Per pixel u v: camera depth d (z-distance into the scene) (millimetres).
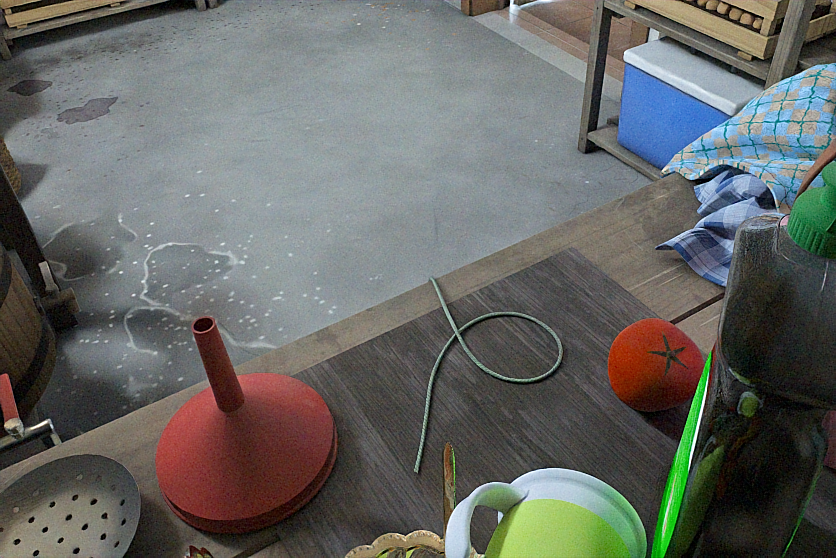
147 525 476
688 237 634
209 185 2334
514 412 530
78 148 2533
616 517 381
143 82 2884
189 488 469
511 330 591
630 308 604
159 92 2816
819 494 472
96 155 2494
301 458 480
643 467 492
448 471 454
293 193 2283
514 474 492
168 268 2038
